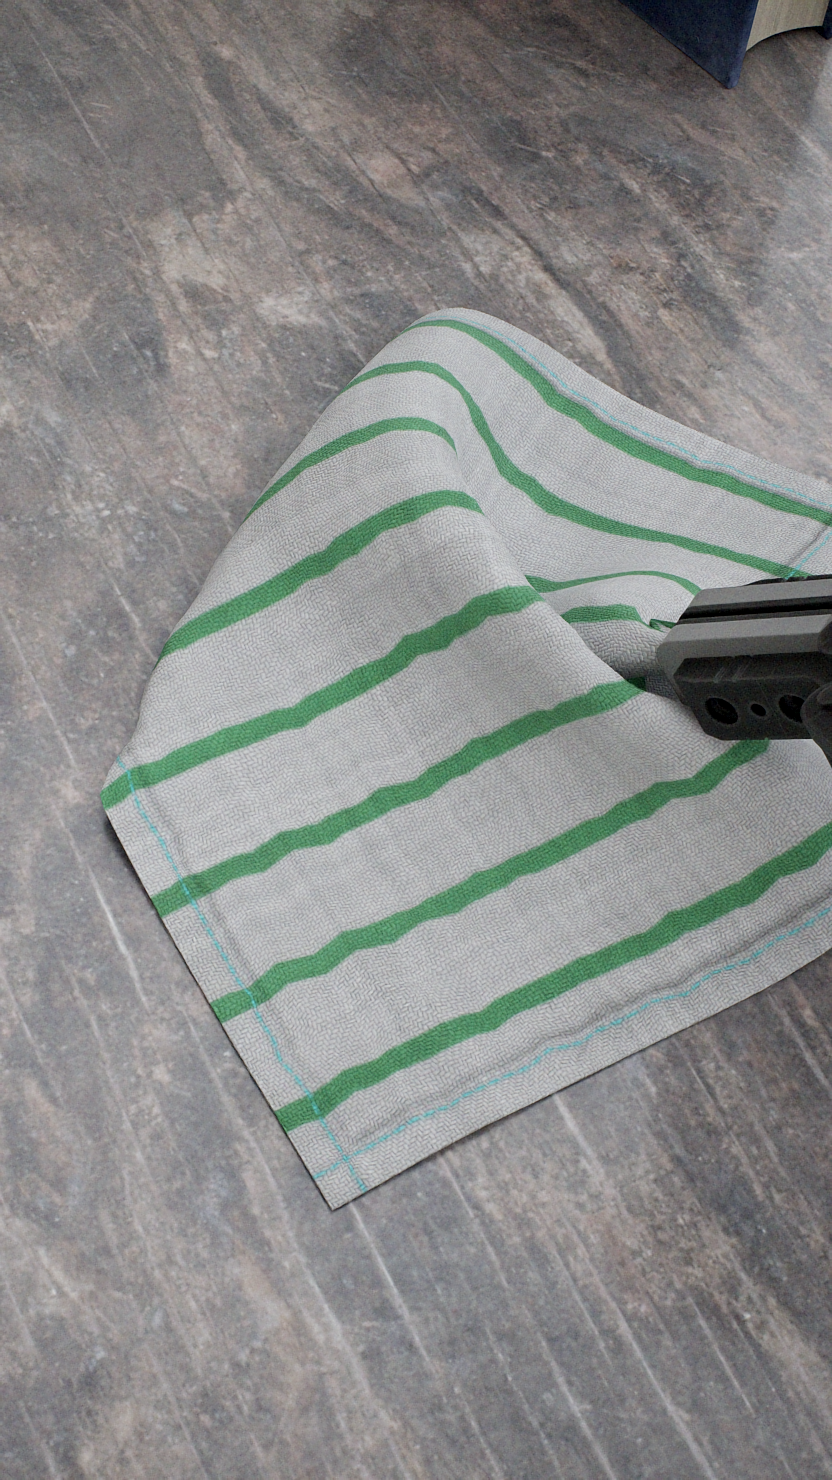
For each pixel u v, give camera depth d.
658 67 0.518
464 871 0.388
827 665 0.341
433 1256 0.349
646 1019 0.374
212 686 0.398
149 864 0.382
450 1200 0.355
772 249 0.485
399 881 0.386
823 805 0.381
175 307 0.462
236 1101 0.362
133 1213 0.350
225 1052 0.367
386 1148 0.357
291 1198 0.353
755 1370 0.342
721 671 0.360
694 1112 0.367
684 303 0.473
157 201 0.480
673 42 0.522
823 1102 0.369
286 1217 0.351
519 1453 0.332
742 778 0.376
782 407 0.458
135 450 0.439
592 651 0.385
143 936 0.378
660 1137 0.364
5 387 0.446
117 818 0.384
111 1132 0.357
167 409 0.445
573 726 0.382
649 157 0.499
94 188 0.480
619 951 0.381
